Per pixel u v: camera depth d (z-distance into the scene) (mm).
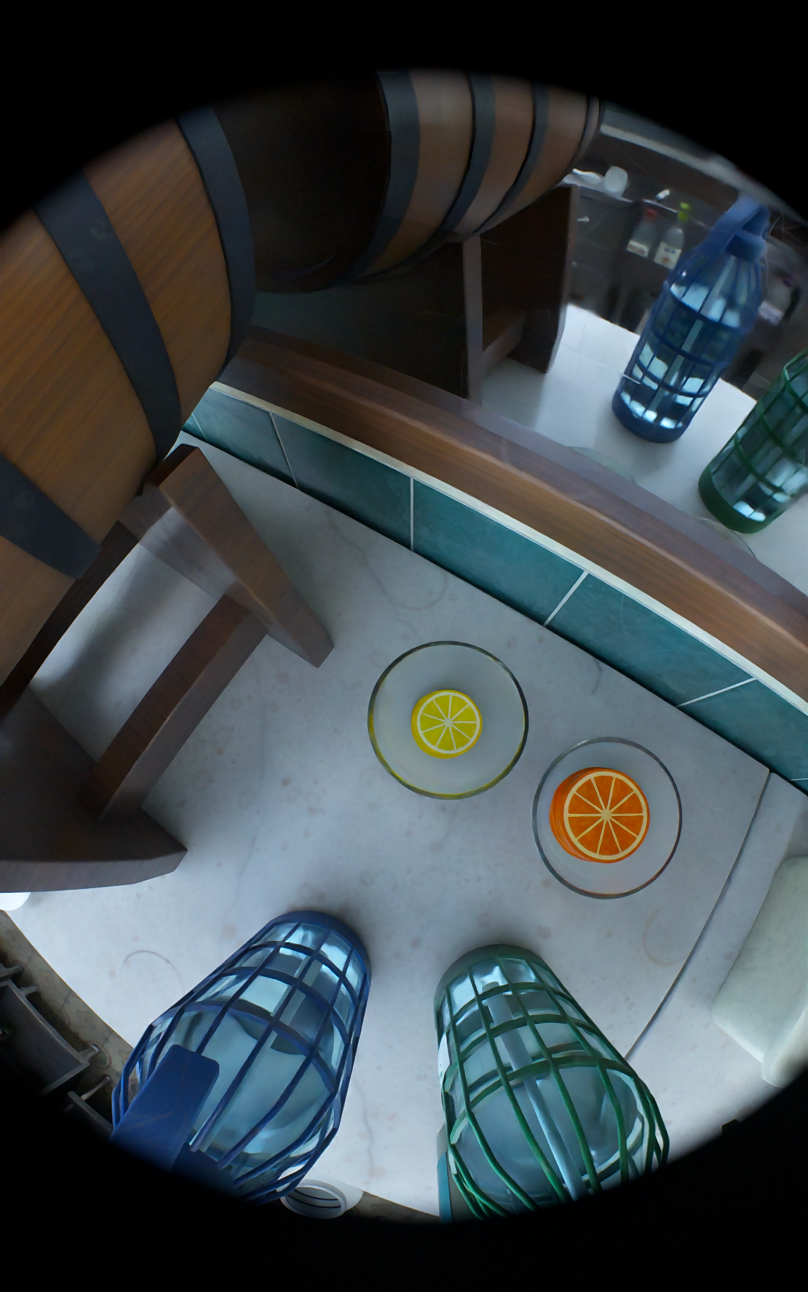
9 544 106
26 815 204
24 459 95
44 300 74
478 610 393
